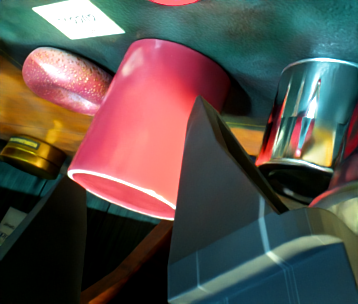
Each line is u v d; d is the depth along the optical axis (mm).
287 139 297
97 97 437
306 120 299
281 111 315
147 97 340
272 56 340
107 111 343
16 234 150
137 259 536
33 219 154
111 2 346
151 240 560
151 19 349
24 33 434
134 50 371
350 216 245
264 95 391
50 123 637
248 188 97
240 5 303
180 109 342
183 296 85
